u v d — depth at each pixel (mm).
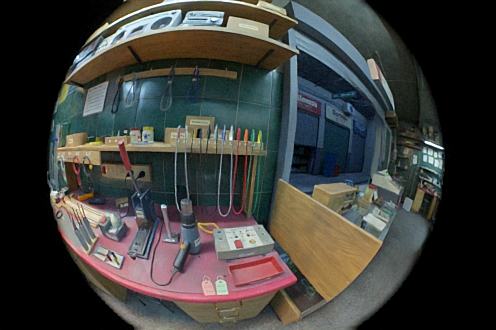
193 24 324
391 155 2047
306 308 351
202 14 314
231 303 296
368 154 6649
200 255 399
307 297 444
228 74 652
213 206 793
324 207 409
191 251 383
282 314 425
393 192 589
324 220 396
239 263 389
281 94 785
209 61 615
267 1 395
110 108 461
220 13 331
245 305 331
